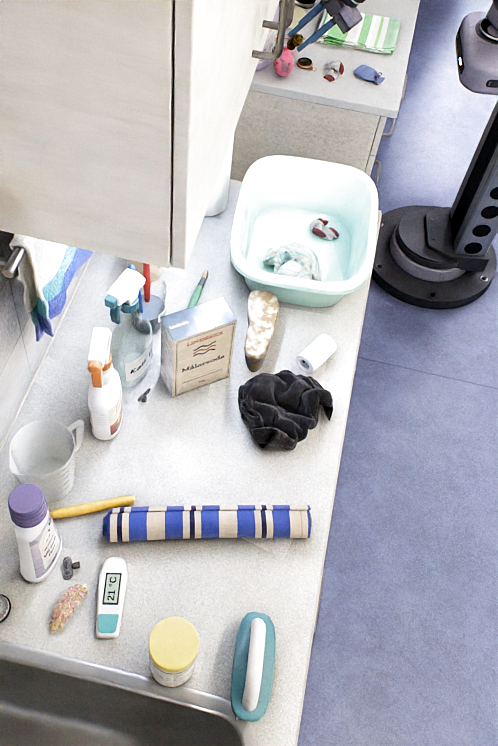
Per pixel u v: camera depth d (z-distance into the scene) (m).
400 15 2.540
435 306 2.889
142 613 1.306
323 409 1.554
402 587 2.291
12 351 1.408
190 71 0.761
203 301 1.694
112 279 1.713
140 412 1.523
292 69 2.352
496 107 2.595
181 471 1.456
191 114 0.802
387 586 2.289
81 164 0.884
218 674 1.261
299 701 1.247
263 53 1.142
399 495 2.456
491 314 2.904
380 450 2.543
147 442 1.487
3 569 1.335
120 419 1.479
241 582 1.345
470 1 4.072
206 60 0.818
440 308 2.898
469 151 3.423
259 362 1.564
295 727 1.227
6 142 0.885
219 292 1.712
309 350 1.582
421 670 2.167
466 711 2.120
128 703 1.287
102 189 0.906
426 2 4.050
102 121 0.830
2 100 0.841
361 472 2.493
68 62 0.785
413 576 2.312
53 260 1.260
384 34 2.458
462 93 3.649
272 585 1.346
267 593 1.337
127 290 1.354
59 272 1.295
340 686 2.129
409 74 3.711
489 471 2.527
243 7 0.980
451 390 2.697
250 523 1.351
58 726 1.428
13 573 1.332
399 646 2.198
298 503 1.435
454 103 3.605
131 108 0.808
